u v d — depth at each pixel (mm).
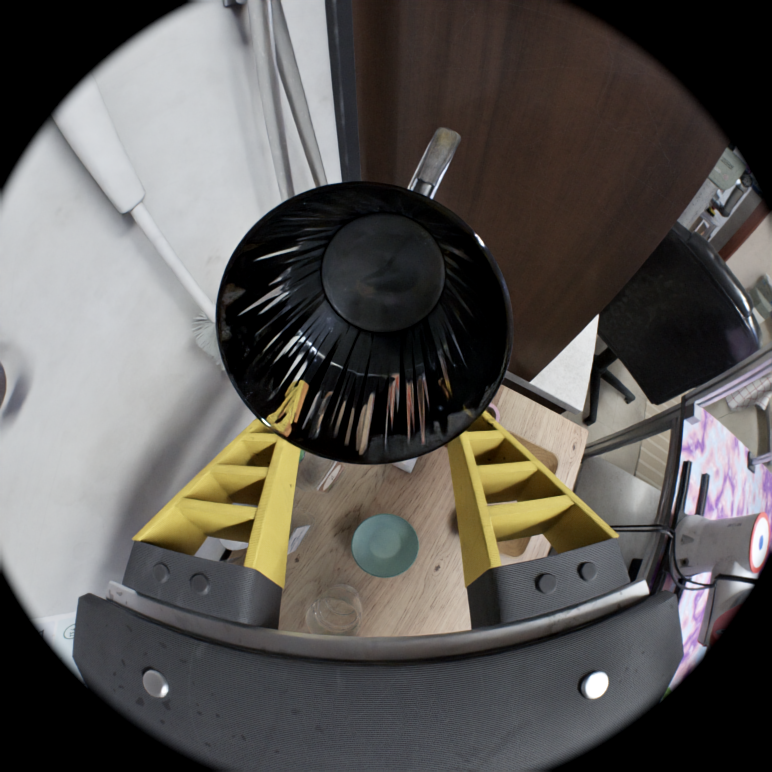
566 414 1384
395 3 113
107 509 160
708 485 437
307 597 376
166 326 170
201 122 110
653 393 865
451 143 82
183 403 216
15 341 71
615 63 87
